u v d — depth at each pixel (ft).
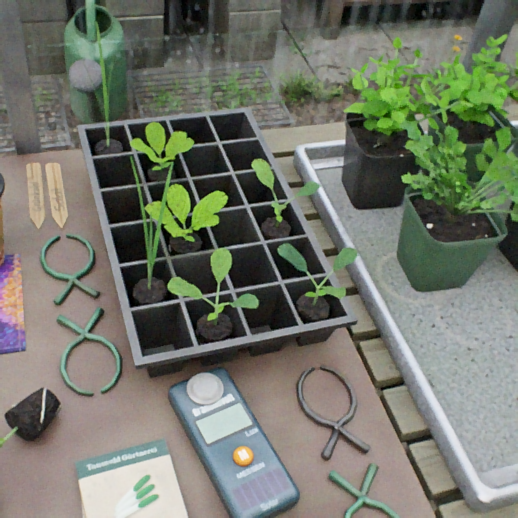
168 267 2.283
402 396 2.242
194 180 2.590
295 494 1.902
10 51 2.548
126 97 7.447
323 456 2.051
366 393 2.236
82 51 6.666
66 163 2.844
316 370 2.276
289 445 2.082
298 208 2.535
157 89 7.795
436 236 2.326
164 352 2.259
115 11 7.439
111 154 2.634
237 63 8.330
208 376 2.093
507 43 9.355
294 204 2.548
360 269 2.477
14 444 1.995
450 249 2.310
